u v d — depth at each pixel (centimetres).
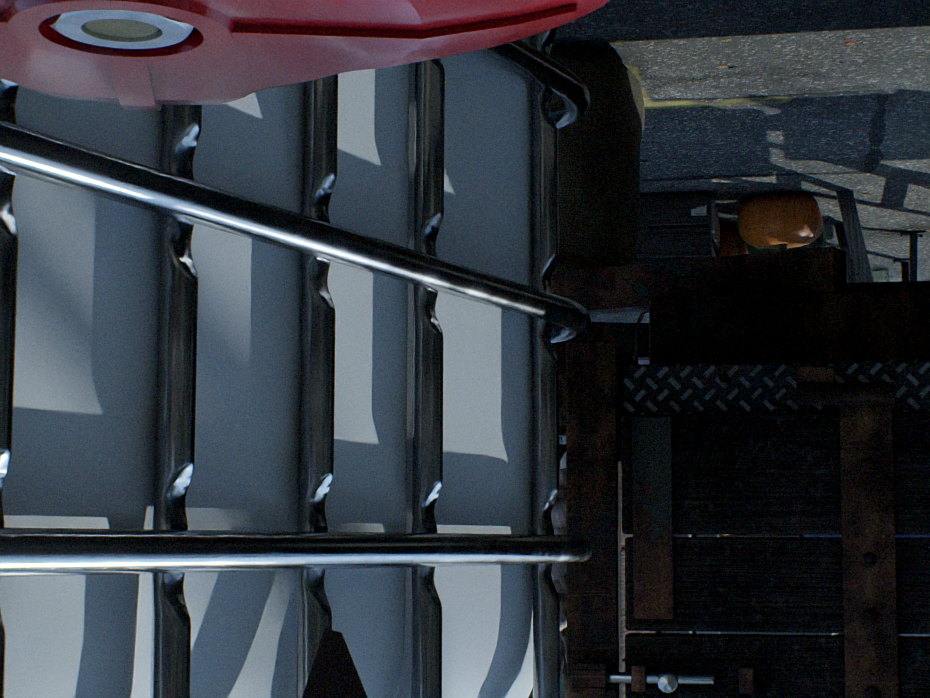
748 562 187.7
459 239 142.1
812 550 186.6
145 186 99.1
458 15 17.3
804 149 418.2
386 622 128.3
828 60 341.1
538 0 17.3
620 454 194.8
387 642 128.4
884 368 189.9
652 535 189.4
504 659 146.6
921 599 183.9
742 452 189.2
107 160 96.2
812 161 431.3
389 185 132.0
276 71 19.0
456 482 139.5
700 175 448.1
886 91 364.4
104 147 101.4
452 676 138.3
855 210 465.4
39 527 94.8
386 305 130.6
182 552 100.4
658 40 327.8
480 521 143.0
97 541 93.9
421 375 132.5
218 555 103.7
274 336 116.6
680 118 388.0
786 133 401.9
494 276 140.7
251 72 19.1
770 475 188.3
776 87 361.4
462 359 141.5
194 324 104.5
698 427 190.4
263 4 16.6
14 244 90.6
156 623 102.1
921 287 354.9
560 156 325.1
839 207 467.6
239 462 112.5
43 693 94.6
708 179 453.0
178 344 103.8
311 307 118.6
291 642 119.0
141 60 18.2
